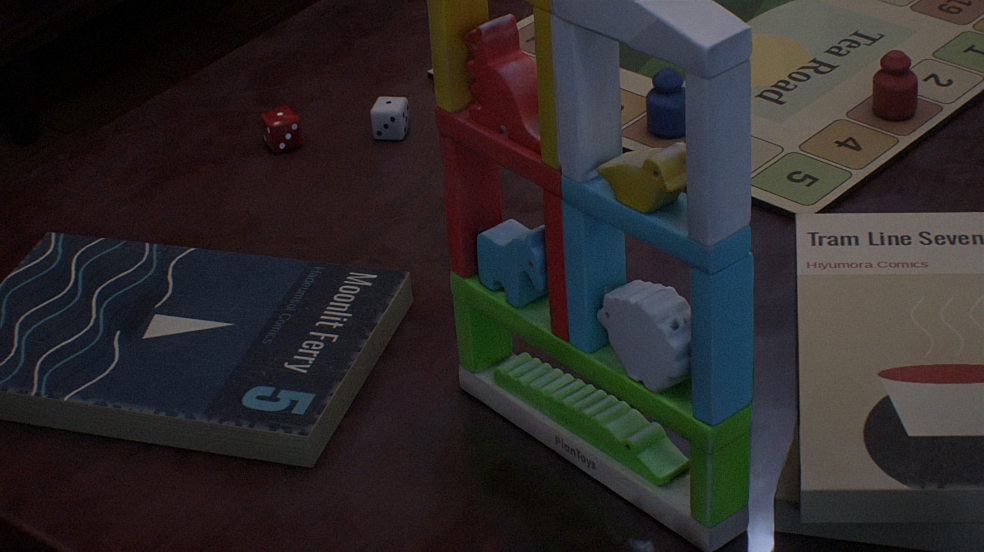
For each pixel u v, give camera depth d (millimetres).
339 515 710
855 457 667
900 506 654
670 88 909
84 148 969
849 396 696
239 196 915
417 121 963
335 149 946
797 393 750
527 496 711
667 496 686
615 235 679
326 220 890
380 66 1018
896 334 726
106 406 754
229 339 786
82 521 718
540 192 895
